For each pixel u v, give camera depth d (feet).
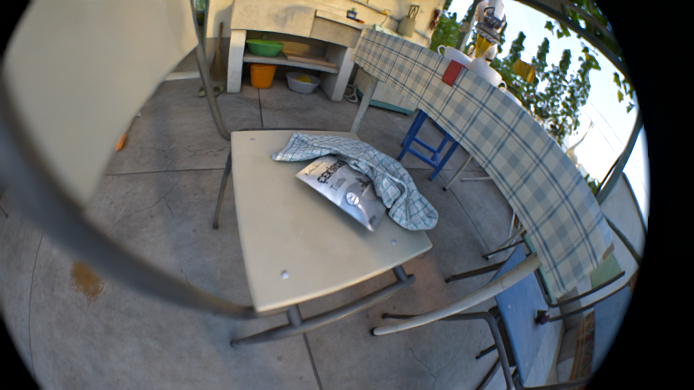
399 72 1.193
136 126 3.261
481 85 0.661
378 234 1.082
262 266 0.807
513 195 0.562
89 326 0.821
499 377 1.209
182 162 2.957
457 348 1.766
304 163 1.344
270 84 5.913
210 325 1.574
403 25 5.614
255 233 0.907
